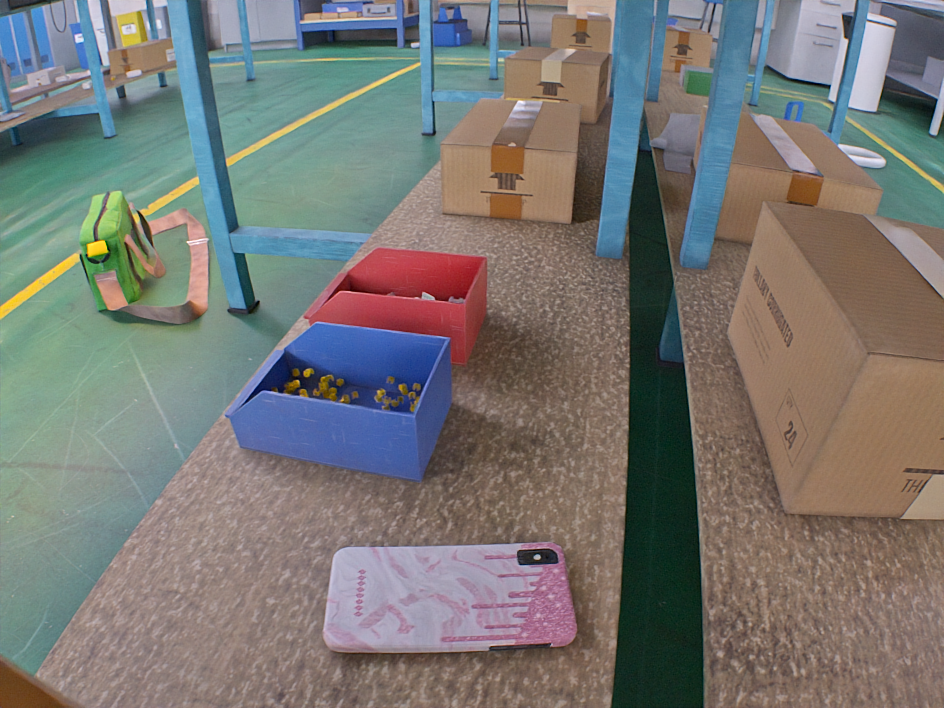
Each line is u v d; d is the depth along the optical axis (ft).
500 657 1.131
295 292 3.457
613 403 1.789
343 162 5.542
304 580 1.274
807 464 1.319
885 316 1.197
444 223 2.886
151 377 2.778
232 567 1.291
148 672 1.053
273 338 3.061
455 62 11.194
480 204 2.908
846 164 2.690
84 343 3.025
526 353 1.998
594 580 1.283
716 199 2.315
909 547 1.296
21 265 3.905
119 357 2.916
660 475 2.289
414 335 1.656
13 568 1.808
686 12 13.021
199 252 3.908
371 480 1.532
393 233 2.790
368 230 4.181
